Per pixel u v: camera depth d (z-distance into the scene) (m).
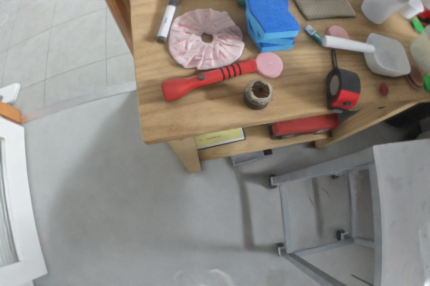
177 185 1.306
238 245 1.269
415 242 0.379
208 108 0.426
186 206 1.293
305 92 0.432
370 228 1.277
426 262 0.364
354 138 1.346
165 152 1.328
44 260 1.240
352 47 0.398
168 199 1.297
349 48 0.402
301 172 0.829
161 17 0.452
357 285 1.232
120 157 1.323
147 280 1.240
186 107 0.427
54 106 1.358
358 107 0.438
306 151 1.333
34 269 1.104
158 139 0.423
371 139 1.347
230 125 0.425
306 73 0.437
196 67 0.436
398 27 0.464
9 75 1.397
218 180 1.311
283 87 0.433
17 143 1.238
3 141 1.115
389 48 0.433
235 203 1.297
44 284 1.218
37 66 1.401
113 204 1.291
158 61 0.438
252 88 0.386
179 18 0.442
